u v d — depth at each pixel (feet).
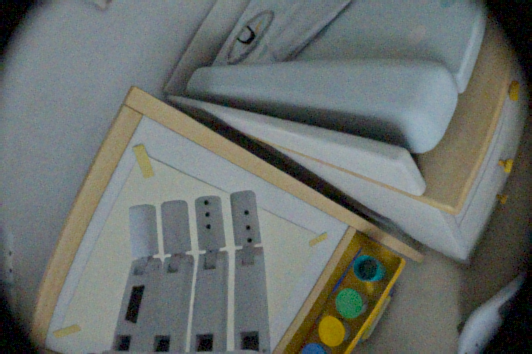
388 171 0.716
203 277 0.397
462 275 2.756
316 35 1.360
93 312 1.488
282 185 1.854
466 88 0.811
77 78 1.908
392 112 0.739
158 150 1.444
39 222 2.055
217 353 0.291
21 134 1.785
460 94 0.821
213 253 0.427
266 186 1.820
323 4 1.365
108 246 1.442
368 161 0.732
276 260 2.028
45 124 1.874
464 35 0.762
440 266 2.971
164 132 1.434
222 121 1.710
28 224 2.001
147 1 2.004
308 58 1.330
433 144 0.751
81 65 1.894
